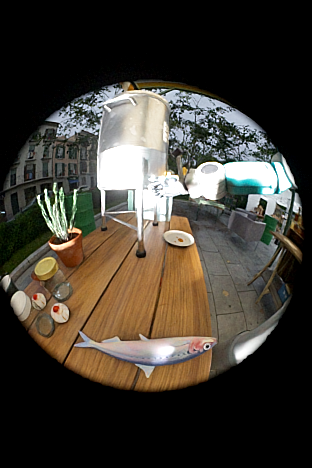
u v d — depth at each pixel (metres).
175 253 0.362
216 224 3.134
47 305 0.134
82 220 1.739
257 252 1.664
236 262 1.437
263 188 0.098
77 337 0.105
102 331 0.130
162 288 0.234
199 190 0.189
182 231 0.529
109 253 0.344
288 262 0.536
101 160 0.251
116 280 0.248
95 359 0.075
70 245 0.227
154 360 0.079
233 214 1.888
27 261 0.935
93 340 0.109
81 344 0.091
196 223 3.050
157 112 0.171
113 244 0.395
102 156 0.242
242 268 1.288
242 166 0.109
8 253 0.745
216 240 2.134
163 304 0.195
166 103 0.163
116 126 0.181
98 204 3.903
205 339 0.096
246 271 1.214
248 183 0.111
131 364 0.080
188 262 0.320
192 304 0.192
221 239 2.187
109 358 0.084
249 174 0.099
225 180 0.144
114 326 0.144
